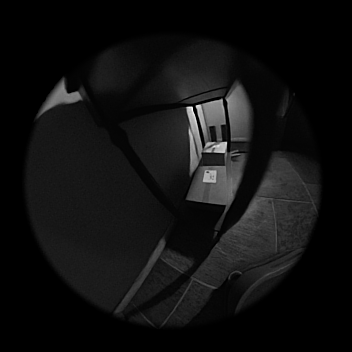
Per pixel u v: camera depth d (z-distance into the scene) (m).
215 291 0.170
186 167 0.619
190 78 0.096
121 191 0.243
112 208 0.217
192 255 0.359
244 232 0.328
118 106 0.081
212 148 0.532
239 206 0.114
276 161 0.499
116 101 0.074
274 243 0.191
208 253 0.336
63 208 0.100
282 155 0.492
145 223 0.335
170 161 0.448
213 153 0.495
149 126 0.301
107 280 0.148
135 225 0.291
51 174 0.078
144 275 0.299
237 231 0.353
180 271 0.308
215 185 0.369
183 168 0.580
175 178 0.506
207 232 0.429
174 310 0.133
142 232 0.321
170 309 0.139
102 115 0.101
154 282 0.279
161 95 0.154
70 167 0.116
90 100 0.073
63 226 0.093
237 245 0.300
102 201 0.191
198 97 0.299
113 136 0.139
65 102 0.060
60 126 0.074
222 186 0.348
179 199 0.575
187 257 0.358
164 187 0.427
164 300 0.185
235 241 0.320
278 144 0.516
